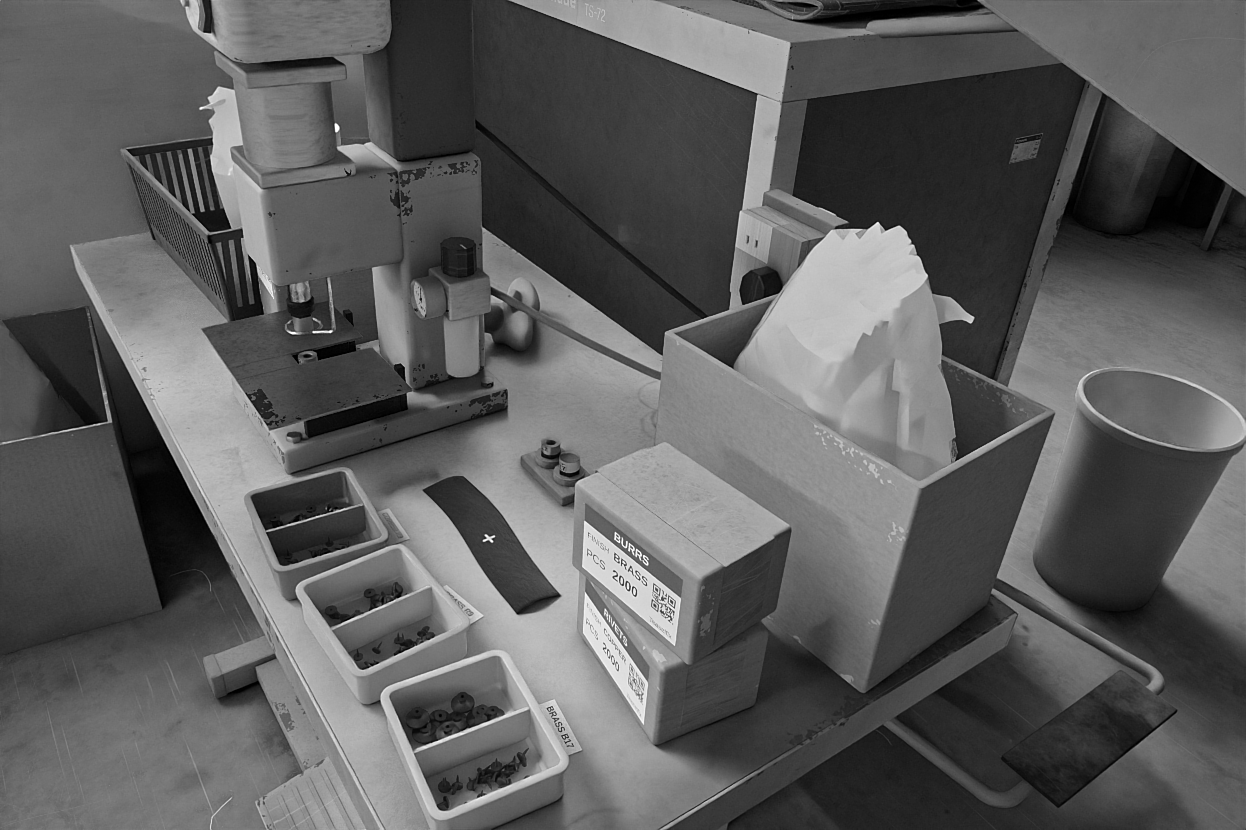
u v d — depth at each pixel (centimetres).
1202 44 80.4
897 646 74.3
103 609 174.3
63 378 195.1
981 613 82.9
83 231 192.6
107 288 123.8
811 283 75.0
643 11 133.5
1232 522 223.8
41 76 176.1
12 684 164.0
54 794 147.2
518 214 180.8
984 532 75.0
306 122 82.6
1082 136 159.3
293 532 82.4
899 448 70.6
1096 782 160.6
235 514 87.9
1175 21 81.6
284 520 87.0
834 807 153.5
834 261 75.0
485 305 95.4
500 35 168.5
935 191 144.5
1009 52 137.6
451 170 92.1
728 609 64.8
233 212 117.3
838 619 73.9
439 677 69.1
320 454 94.1
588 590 73.7
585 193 159.8
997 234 160.1
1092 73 88.5
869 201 136.6
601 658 74.3
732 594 64.2
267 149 83.0
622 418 105.4
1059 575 198.1
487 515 89.4
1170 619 194.9
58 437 154.8
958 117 139.2
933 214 147.0
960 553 73.8
